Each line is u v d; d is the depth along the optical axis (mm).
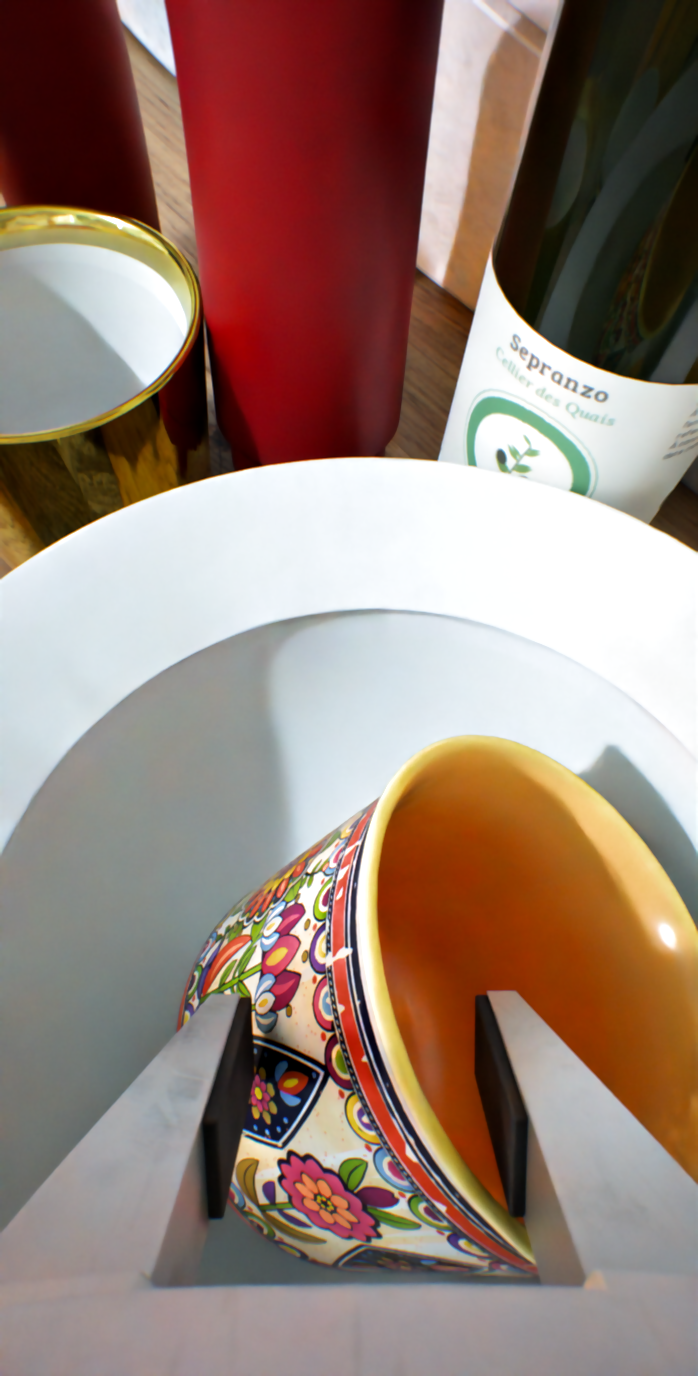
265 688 200
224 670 189
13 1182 144
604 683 186
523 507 183
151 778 194
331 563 183
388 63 139
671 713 176
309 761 217
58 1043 170
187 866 207
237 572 179
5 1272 72
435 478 183
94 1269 71
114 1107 95
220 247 168
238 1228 171
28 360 243
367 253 166
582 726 196
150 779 193
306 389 190
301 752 215
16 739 161
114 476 196
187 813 205
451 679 204
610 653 180
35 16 215
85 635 168
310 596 182
